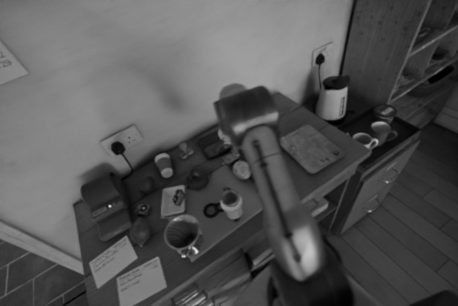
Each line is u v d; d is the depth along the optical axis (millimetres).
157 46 825
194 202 900
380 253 1460
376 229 1556
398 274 1371
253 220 809
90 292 750
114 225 851
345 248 1517
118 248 830
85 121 848
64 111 792
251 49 1035
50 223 1024
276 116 373
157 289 717
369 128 1215
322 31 1191
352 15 1235
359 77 1354
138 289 727
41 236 1039
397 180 1753
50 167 879
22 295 1713
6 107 703
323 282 341
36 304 1651
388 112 1149
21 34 627
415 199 1636
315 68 1332
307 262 338
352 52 1312
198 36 880
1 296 1737
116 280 760
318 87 1451
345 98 1194
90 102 819
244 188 900
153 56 838
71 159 904
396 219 1573
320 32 1188
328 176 865
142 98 910
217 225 821
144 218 895
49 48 674
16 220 933
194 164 1027
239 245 767
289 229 339
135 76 847
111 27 722
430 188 1667
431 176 1724
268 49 1083
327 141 950
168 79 919
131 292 725
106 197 877
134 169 1090
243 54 1029
